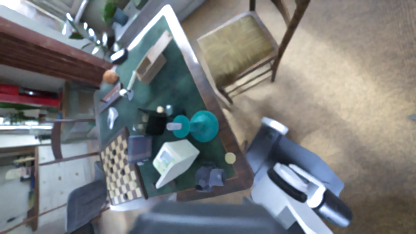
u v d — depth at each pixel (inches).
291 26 13.90
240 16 23.38
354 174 24.50
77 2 39.62
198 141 13.33
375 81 23.58
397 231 20.59
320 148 28.52
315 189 19.32
